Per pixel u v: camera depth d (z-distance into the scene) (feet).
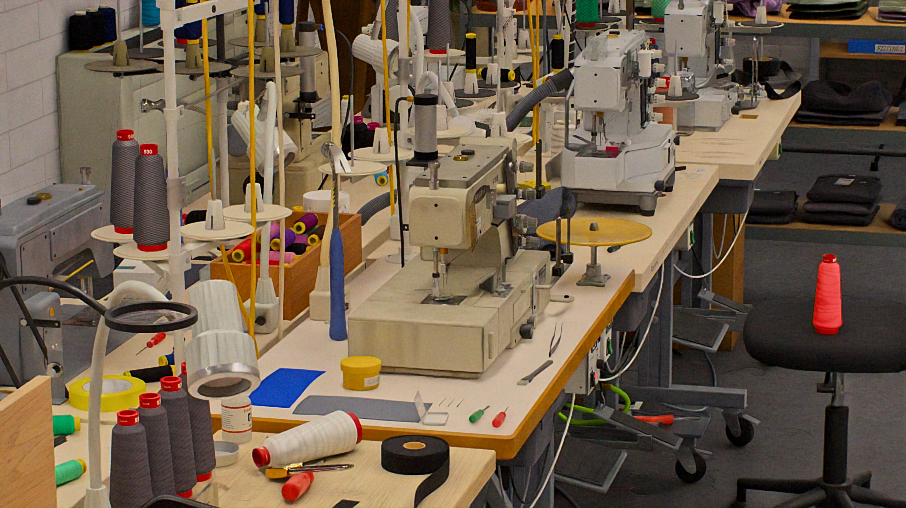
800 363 15.930
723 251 21.438
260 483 10.641
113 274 13.602
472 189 12.318
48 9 21.651
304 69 14.244
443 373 12.085
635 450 18.863
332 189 13.288
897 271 24.601
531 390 11.866
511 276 12.895
